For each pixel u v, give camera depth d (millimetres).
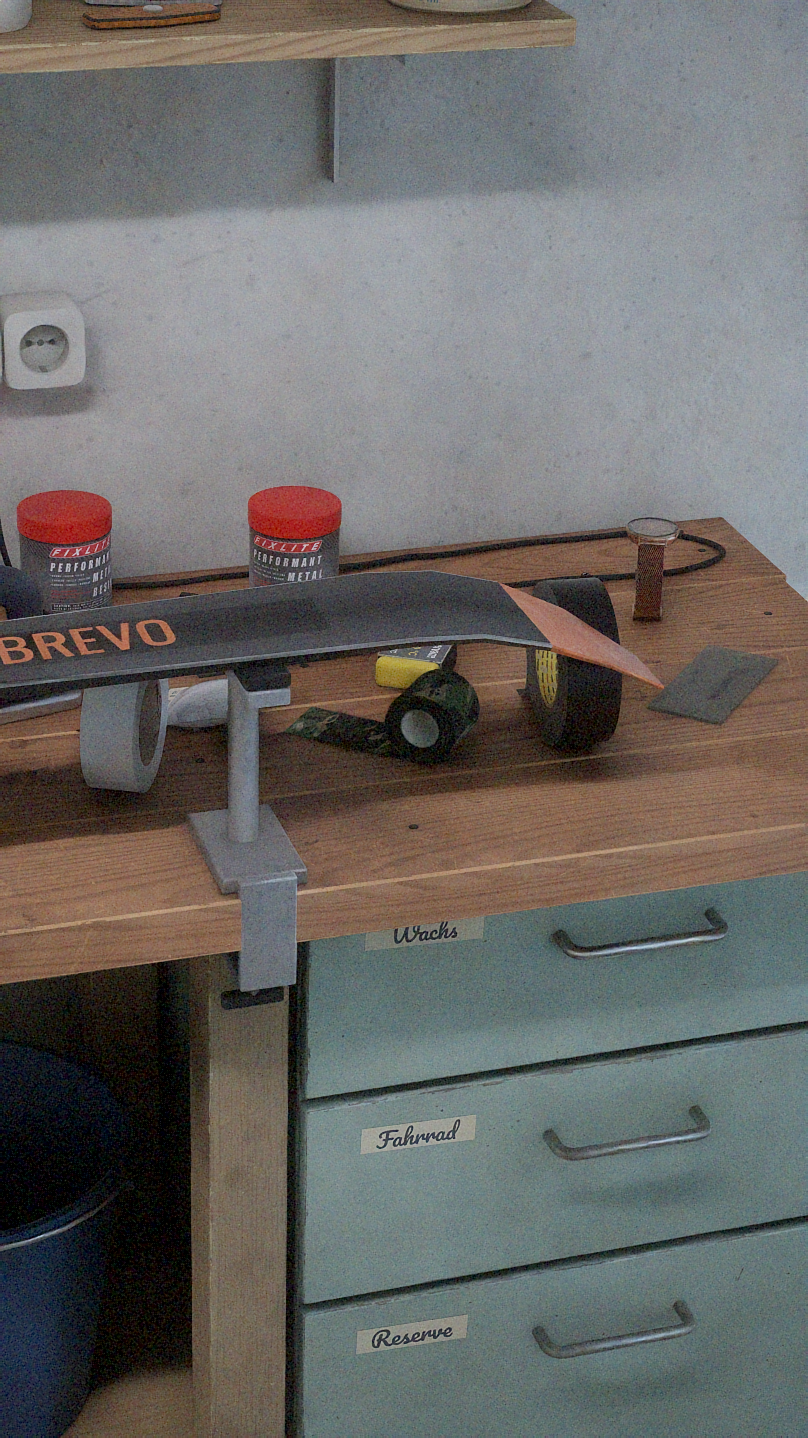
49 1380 2325
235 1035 2080
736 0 2388
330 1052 2109
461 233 2401
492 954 2116
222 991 2061
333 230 2365
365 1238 2193
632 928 2145
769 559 2632
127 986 2526
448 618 1952
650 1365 2339
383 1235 2197
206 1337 2205
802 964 2210
